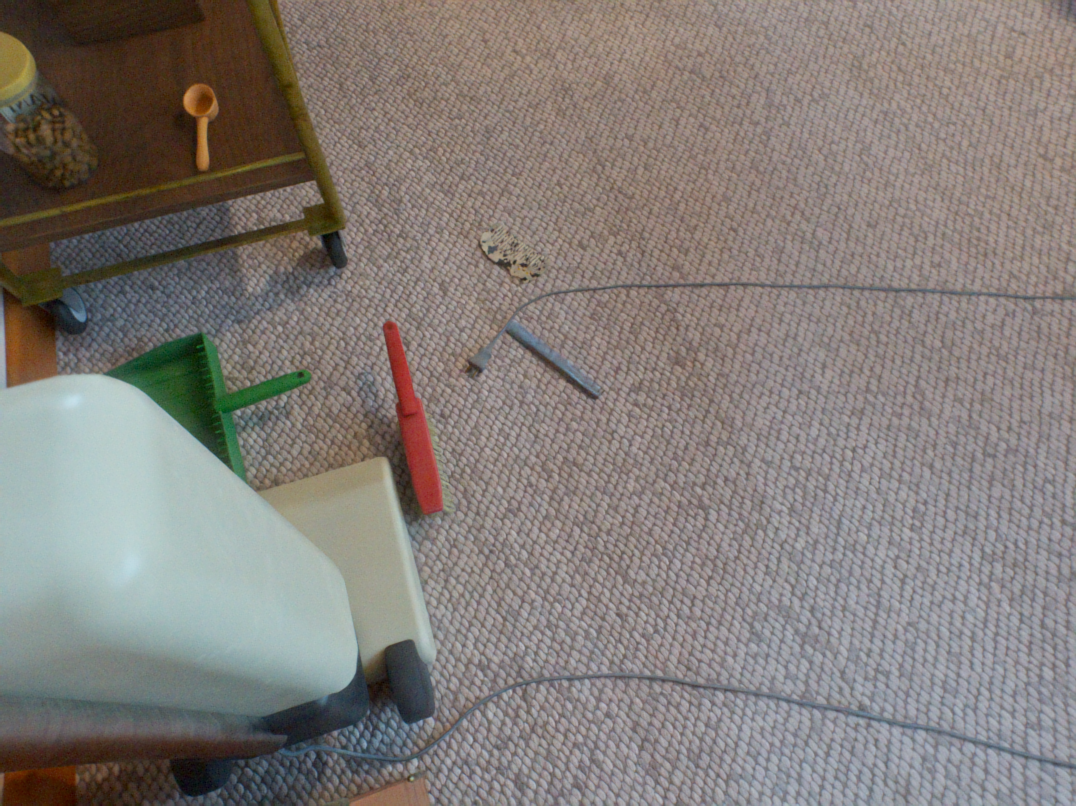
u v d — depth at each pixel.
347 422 1.042
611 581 0.946
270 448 1.026
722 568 0.953
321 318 1.113
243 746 0.597
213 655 0.410
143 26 1.075
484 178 1.222
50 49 1.067
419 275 1.144
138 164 0.981
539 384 1.064
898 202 1.192
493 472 1.008
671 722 0.879
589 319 1.108
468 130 1.265
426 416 1.032
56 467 0.321
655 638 0.918
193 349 1.075
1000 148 1.236
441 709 0.886
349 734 0.876
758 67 1.318
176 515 0.353
